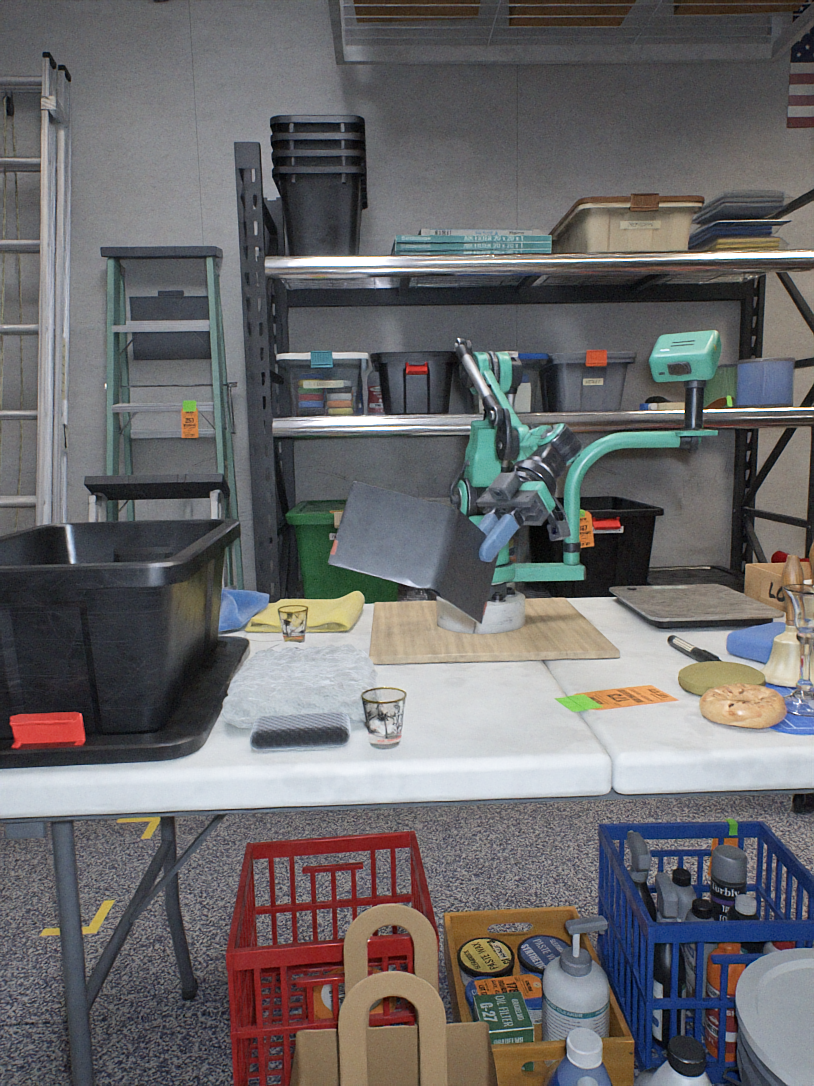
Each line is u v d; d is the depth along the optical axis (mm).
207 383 3116
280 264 2456
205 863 1978
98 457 3141
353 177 2508
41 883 1907
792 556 986
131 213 3012
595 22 2685
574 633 1206
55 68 2862
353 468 3187
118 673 811
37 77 2813
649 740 824
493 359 1145
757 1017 1056
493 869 1925
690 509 3268
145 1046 1393
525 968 1503
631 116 3034
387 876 1903
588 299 3061
